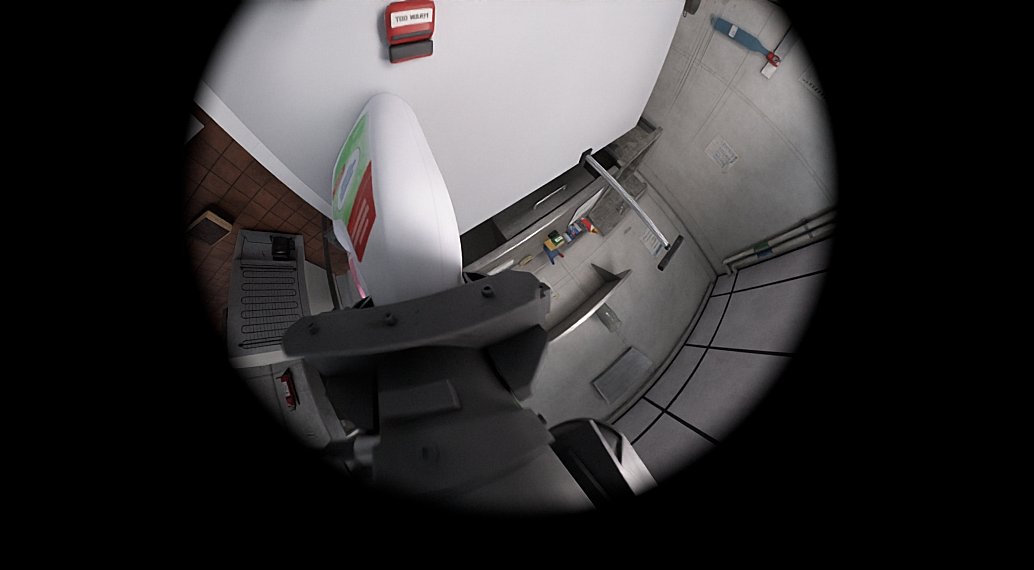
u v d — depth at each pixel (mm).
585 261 1350
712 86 658
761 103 365
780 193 381
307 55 82
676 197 1433
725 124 694
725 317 599
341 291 540
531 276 67
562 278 1291
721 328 560
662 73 988
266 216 523
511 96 326
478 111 312
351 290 545
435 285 99
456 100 269
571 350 981
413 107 233
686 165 1198
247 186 351
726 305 675
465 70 237
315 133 148
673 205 1501
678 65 819
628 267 1288
